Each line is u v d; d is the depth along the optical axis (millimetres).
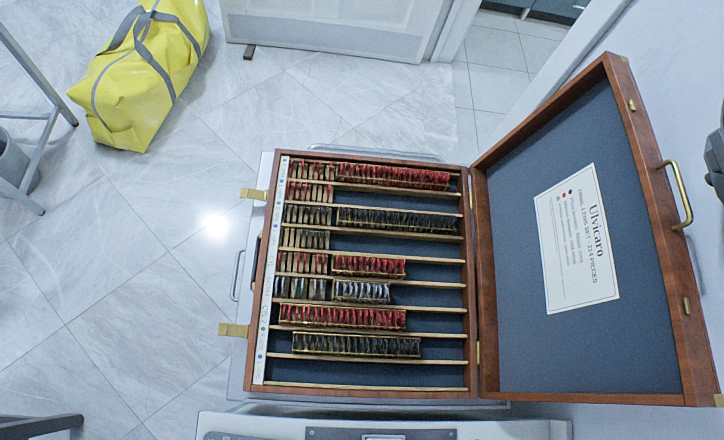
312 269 729
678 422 429
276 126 1781
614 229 490
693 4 454
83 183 1586
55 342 1341
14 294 1385
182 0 1648
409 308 708
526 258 652
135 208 1570
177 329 1413
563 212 586
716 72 422
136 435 1258
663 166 422
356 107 1865
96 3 1991
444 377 688
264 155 833
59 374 1301
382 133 1823
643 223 449
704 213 432
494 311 699
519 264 667
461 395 648
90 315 1394
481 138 1874
